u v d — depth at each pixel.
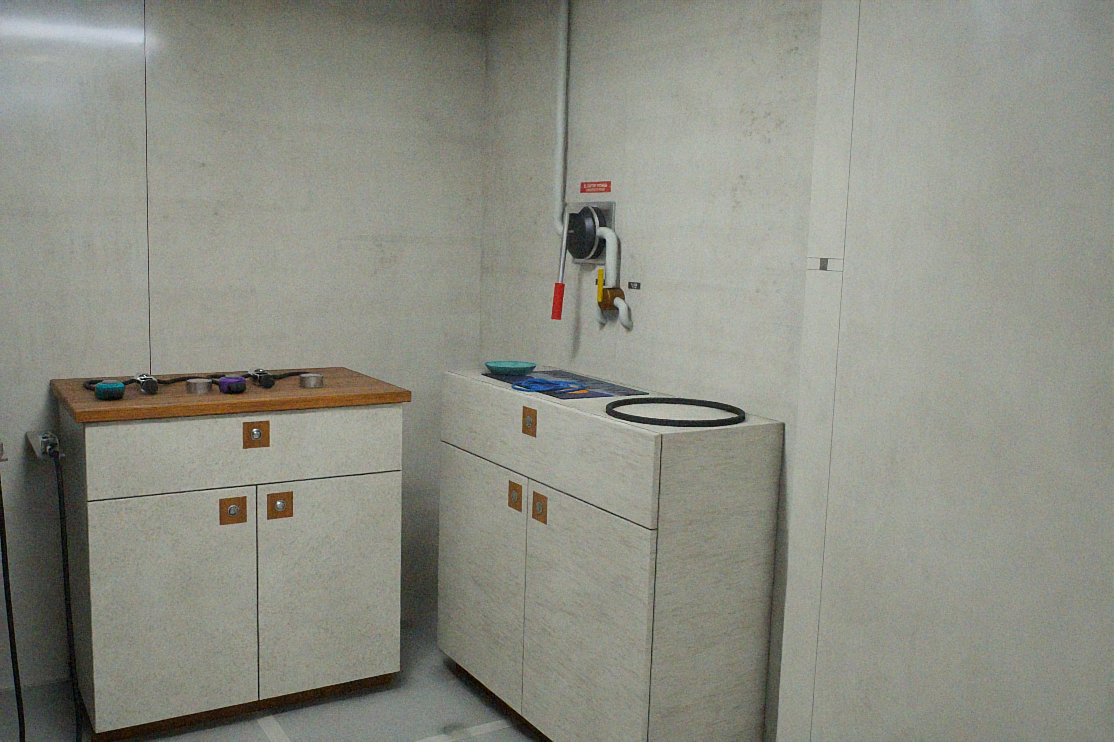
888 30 1.926
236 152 2.978
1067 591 1.668
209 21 2.892
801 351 2.155
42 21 2.673
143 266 2.884
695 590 2.189
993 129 1.748
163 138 2.868
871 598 2.021
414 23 3.213
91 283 2.818
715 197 2.427
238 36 2.939
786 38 2.208
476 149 3.381
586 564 2.314
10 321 2.725
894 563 1.969
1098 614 1.624
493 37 3.305
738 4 2.330
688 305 2.529
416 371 3.370
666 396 2.573
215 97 2.928
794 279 2.221
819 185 2.091
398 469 2.810
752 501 2.243
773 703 2.331
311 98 3.073
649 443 2.094
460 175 3.363
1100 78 1.584
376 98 3.179
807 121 2.168
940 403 1.865
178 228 2.921
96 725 2.472
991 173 1.755
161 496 2.486
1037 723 1.723
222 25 2.912
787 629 2.224
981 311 1.784
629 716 2.196
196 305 2.975
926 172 1.868
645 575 2.125
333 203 3.151
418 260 3.323
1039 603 1.712
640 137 2.665
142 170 2.850
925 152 1.868
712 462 2.167
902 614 1.958
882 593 1.997
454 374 2.858
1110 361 1.592
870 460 2.009
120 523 2.443
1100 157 1.590
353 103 3.143
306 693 2.820
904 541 1.947
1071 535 1.659
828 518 2.110
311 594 2.722
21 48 2.655
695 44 2.464
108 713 2.483
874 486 2.003
